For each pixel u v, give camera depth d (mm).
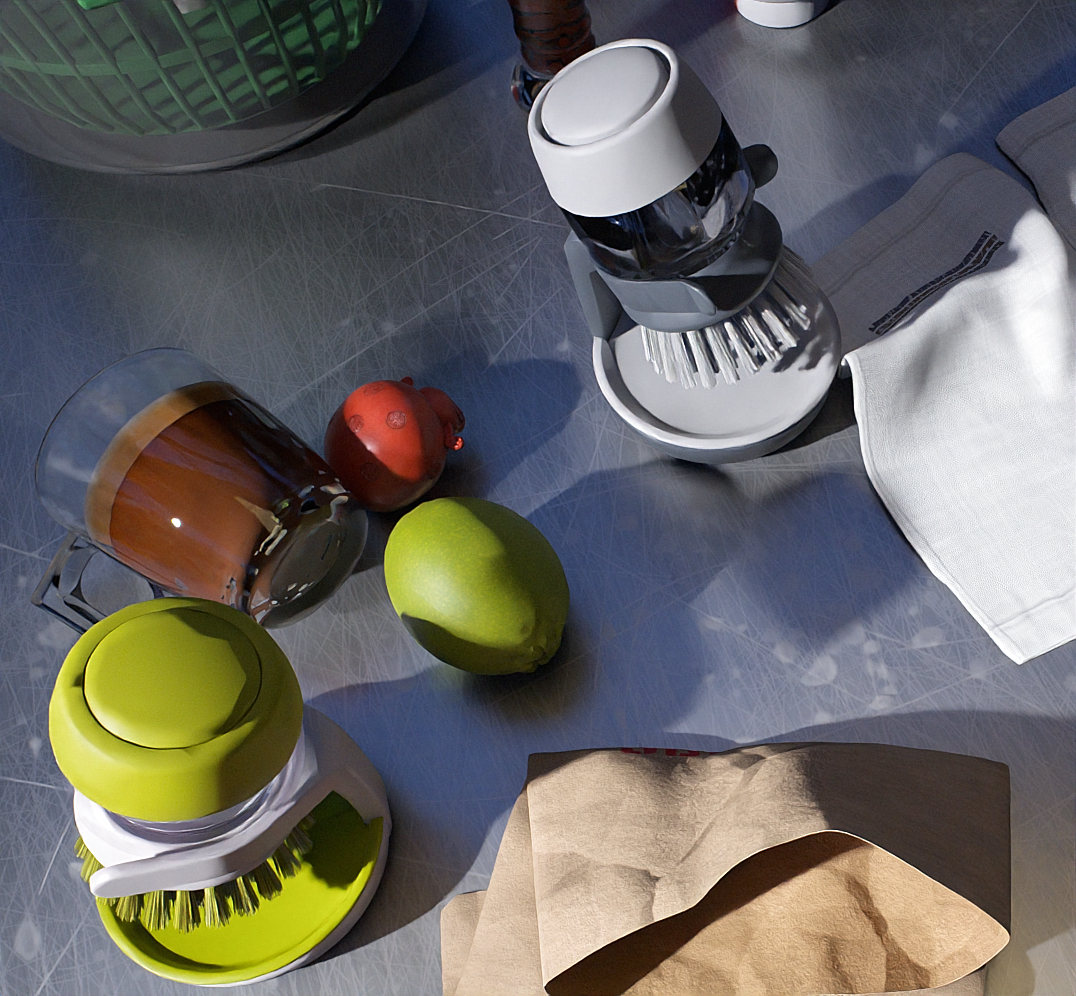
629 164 415
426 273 582
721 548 519
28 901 455
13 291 577
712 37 650
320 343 565
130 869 362
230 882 411
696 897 394
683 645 500
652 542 520
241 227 594
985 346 551
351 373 557
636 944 437
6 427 545
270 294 577
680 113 417
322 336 566
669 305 462
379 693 491
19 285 579
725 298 466
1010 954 447
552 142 432
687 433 513
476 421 546
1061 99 617
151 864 365
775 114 626
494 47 647
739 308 469
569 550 518
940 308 540
